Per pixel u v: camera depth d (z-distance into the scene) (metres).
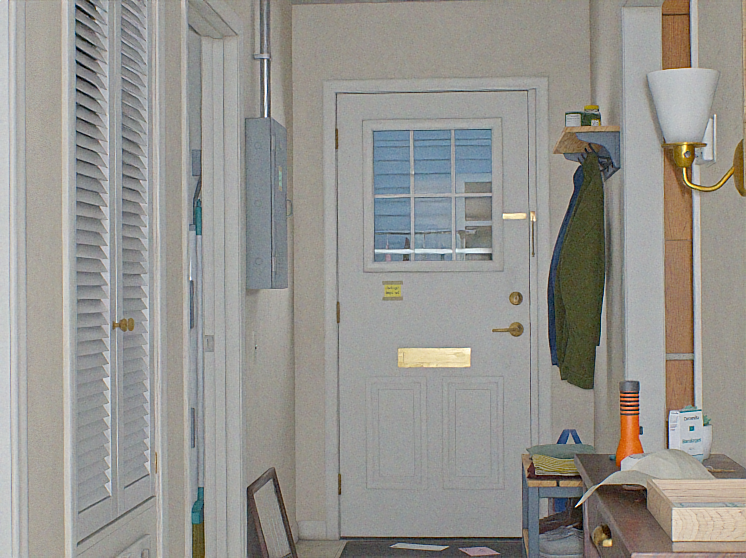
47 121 2.848
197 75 6.678
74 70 3.064
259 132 5.270
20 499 2.629
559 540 5.246
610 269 5.640
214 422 5.102
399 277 6.602
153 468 3.774
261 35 5.499
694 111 2.729
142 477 3.672
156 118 3.813
